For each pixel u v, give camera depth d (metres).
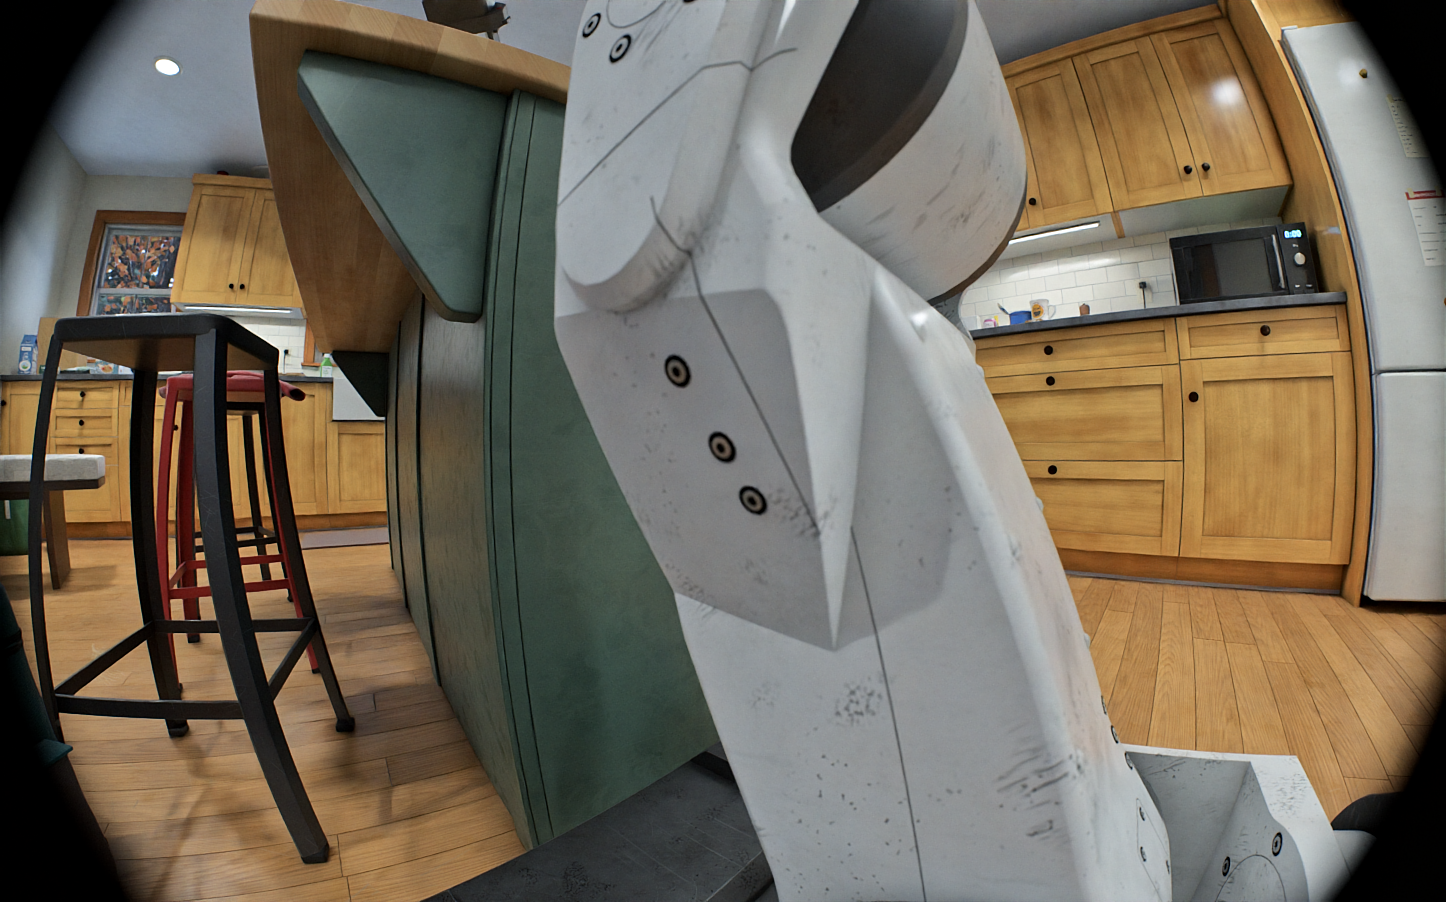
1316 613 0.740
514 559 0.436
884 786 0.115
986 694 0.100
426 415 0.759
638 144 0.101
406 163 0.367
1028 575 0.108
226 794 0.379
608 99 0.109
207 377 0.354
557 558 0.464
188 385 0.643
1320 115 0.626
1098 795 0.098
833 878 0.123
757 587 0.134
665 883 0.252
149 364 0.407
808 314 0.096
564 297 0.134
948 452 0.108
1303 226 0.894
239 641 0.348
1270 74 0.808
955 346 0.163
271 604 1.117
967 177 0.136
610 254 0.106
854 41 0.093
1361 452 0.721
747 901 0.248
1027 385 1.581
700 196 0.095
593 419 0.148
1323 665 0.532
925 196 0.133
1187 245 1.226
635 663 0.520
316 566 1.598
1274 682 0.557
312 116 0.320
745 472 0.116
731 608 0.147
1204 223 1.397
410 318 1.047
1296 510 0.900
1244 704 0.535
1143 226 1.554
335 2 0.266
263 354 0.488
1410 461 0.554
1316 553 0.836
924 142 0.113
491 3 0.450
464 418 0.511
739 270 0.094
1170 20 1.109
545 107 0.443
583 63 0.119
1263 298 0.942
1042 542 0.145
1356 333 0.708
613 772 0.492
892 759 0.114
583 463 0.486
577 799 0.459
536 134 0.439
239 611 0.357
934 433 0.110
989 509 0.103
